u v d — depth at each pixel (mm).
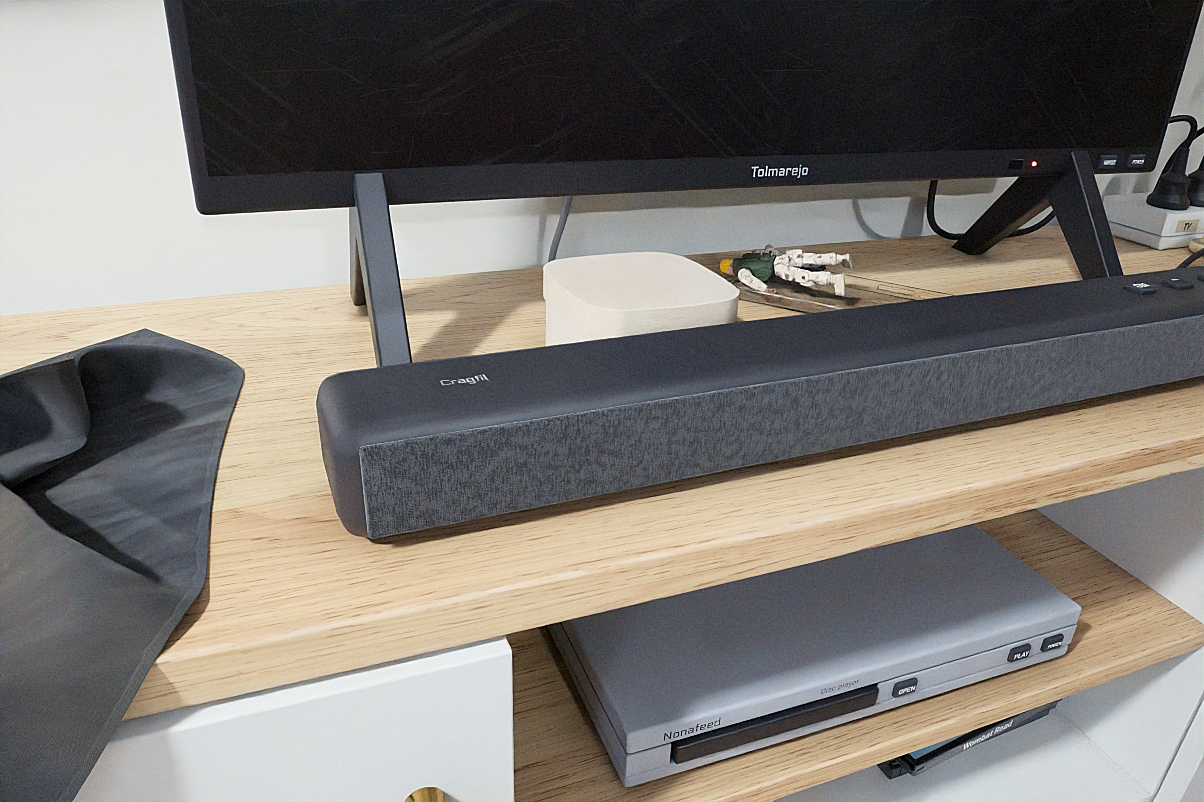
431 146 494
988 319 461
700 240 785
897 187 841
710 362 395
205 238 629
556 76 501
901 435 437
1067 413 490
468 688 342
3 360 503
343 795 343
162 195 606
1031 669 600
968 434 462
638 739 477
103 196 592
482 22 474
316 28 447
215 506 376
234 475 399
